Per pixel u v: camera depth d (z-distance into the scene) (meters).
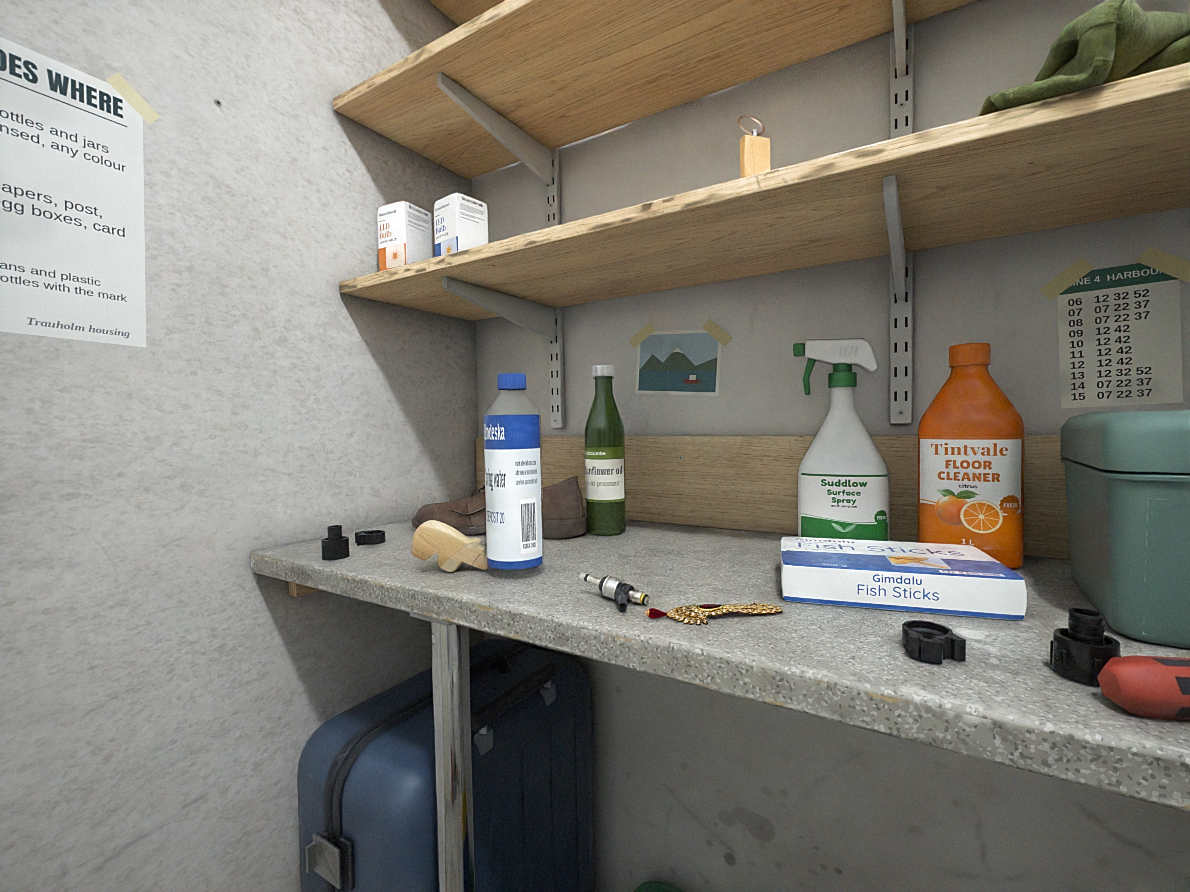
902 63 0.665
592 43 0.699
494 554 0.581
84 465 0.593
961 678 0.342
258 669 0.748
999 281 0.650
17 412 0.549
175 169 0.664
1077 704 0.309
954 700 0.316
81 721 0.591
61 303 0.575
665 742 0.914
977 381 0.587
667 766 0.913
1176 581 0.375
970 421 0.585
